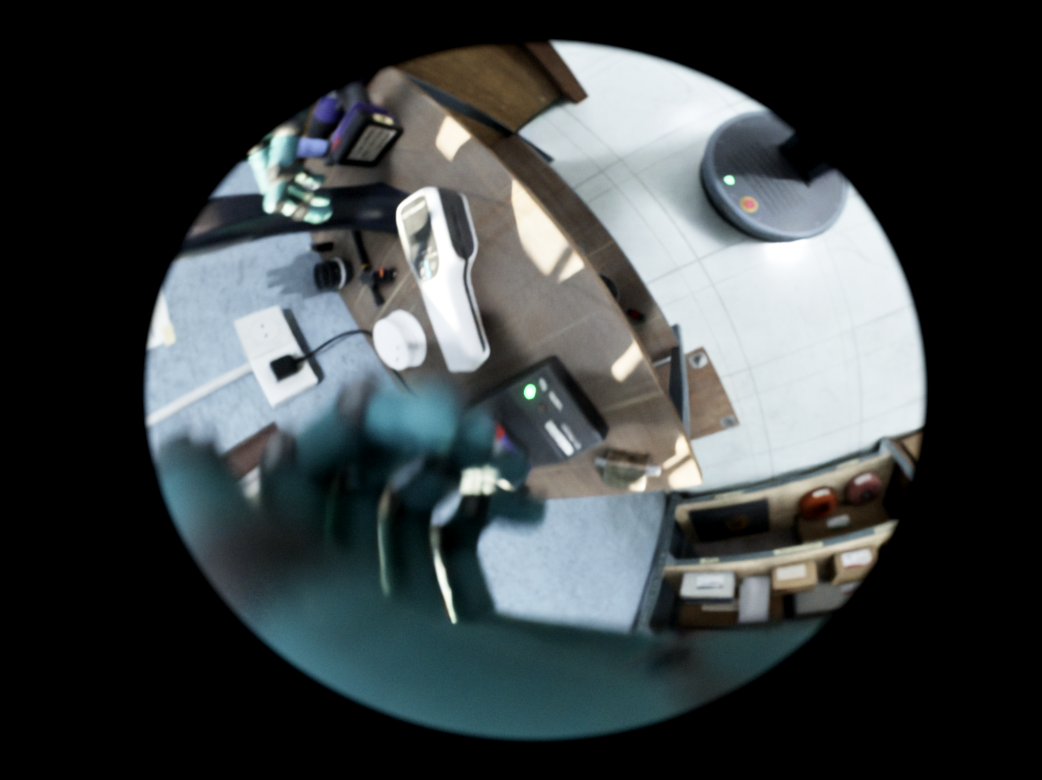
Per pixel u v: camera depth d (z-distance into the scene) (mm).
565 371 284
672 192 656
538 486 431
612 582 732
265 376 278
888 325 431
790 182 335
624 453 305
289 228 155
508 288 271
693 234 710
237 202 109
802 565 524
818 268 526
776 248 582
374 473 60
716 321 830
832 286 523
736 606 677
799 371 732
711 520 1102
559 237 219
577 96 508
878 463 539
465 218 228
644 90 434
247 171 256
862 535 395
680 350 633
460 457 59
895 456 463
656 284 871
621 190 729
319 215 132
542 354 296
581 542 703
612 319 240
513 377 332
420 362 400
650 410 269
